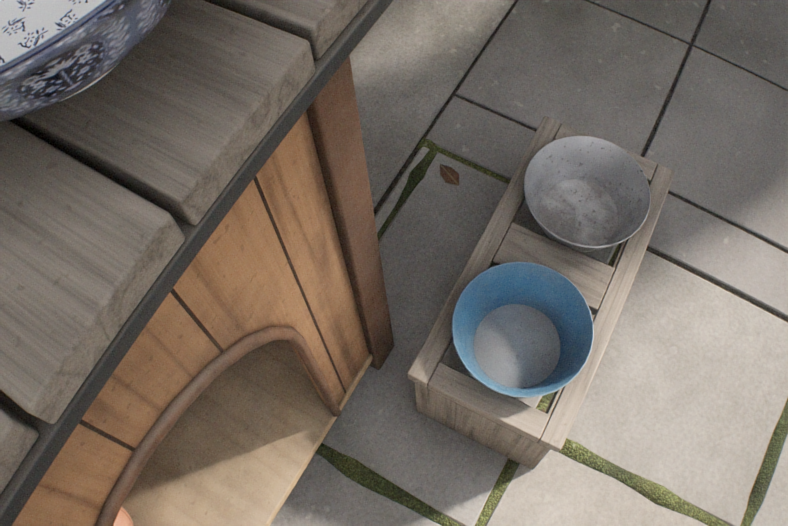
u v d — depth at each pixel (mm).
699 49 1081
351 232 562
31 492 245
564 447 826
